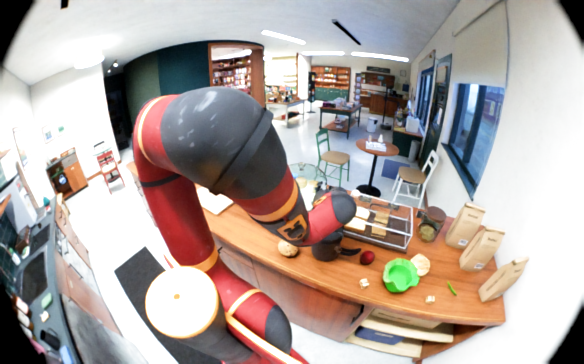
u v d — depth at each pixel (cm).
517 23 30.5
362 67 934.5
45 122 147.0
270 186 20.1
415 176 225.7
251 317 30.6
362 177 313.8
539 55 23.5
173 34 291.6
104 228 179.3
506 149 66.8
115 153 353.8
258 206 22.4
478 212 59.9
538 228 31.2
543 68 23.8
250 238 83.7
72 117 216.9
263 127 16.0
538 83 30.8
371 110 818.6
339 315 75.3
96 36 129.1
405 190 277.4
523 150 49.7
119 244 163.2
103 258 137.8
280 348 28.6
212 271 36.2
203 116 13.8
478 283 49.4
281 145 20.7
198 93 15.2
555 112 22.7
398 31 311.8
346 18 290.0
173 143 14.8
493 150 82.9
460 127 173.0
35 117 115.7
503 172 68.5
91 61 164.6
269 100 563.3
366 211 94.3
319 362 89.7
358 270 68.0
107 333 50.1
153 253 164.4
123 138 591.1
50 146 172.9
